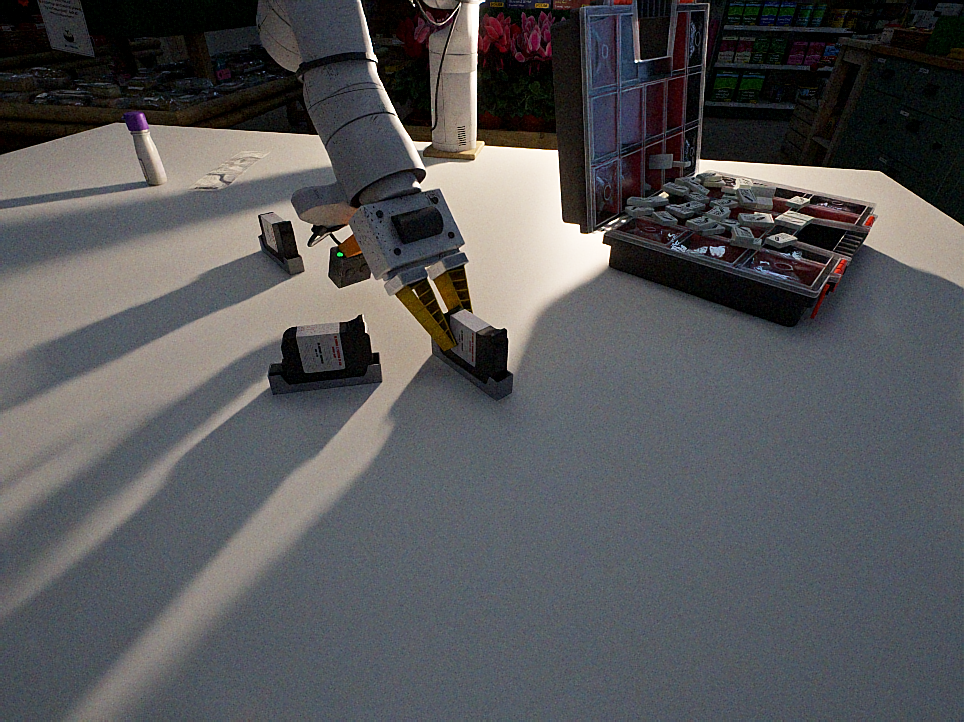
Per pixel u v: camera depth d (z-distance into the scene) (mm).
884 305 585
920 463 389
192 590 299
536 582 306
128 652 271
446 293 471
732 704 256
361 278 568
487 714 251
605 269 647
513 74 1894
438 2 916
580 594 301
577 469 379
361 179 422
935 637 284
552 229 751
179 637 277
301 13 402
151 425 408
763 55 5159
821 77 5318
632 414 428
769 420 425
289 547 323
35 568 308
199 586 301
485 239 717
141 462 377
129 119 819
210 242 694
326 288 595
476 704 254
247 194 851
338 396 441
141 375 459
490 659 271
